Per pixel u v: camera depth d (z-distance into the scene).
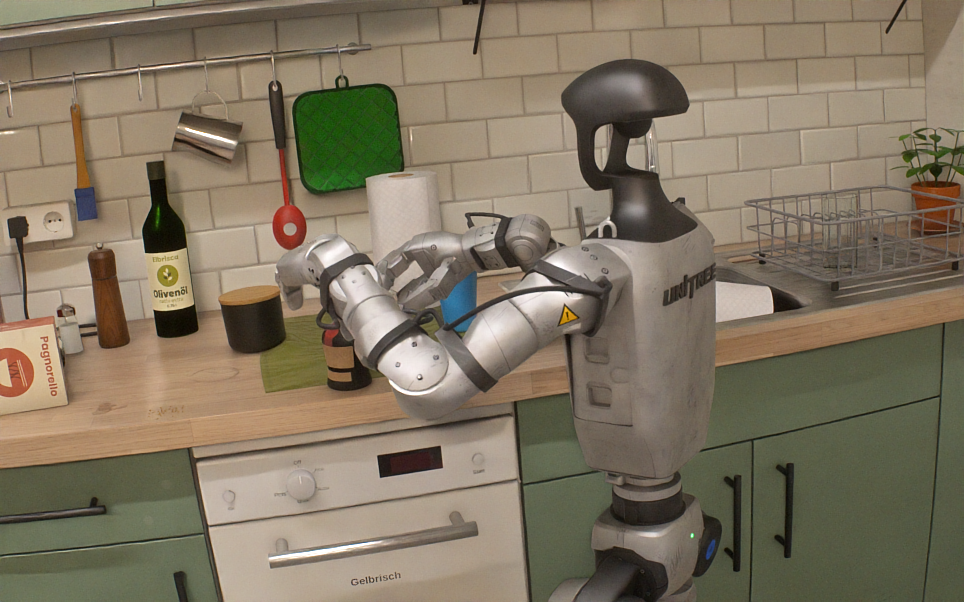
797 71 2.095
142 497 1.301
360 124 1.810
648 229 1.112
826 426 1.574
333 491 1.360
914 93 2.184
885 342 1.579
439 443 1.390
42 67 1.695
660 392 1.110
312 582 1.378
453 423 1.403
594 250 1.079
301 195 1.862
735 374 1.511
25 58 1.684
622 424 1.125
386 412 1.334
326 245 1.107
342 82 1.848
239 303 1.525
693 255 1.155
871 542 1.645
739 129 2.077
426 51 1.880
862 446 1.602
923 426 1.633
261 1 1.537
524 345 1.014
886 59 2.149
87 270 1.776
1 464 1.205
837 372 1.562
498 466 1.419
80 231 1.761
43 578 1.278
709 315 1.199
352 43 1.837
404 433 1.378
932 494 1.667
